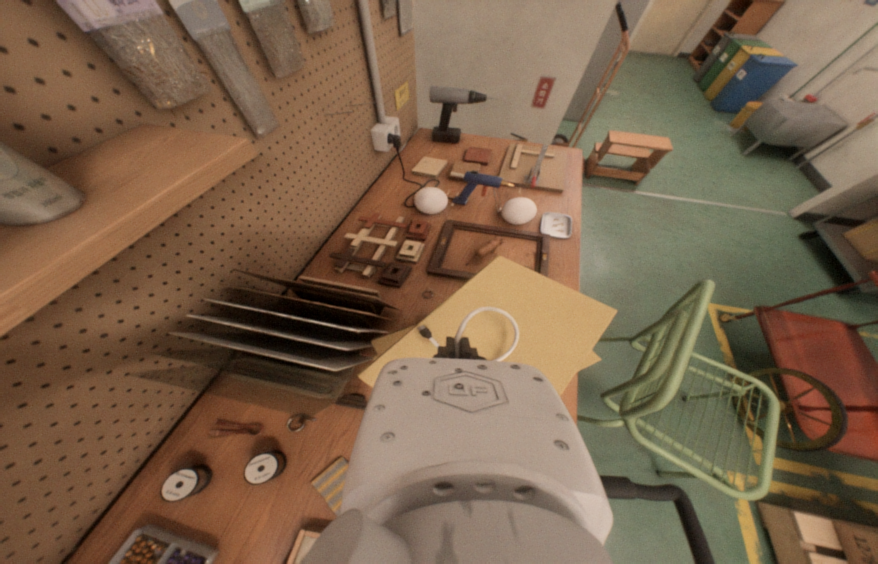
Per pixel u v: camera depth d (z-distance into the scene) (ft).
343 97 2.151
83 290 1.045
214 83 1.253
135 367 1.309
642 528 3.410
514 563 0.198
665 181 8.070
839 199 6.545
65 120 0.877
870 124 7.389
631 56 15.581
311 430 1.628
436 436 0.361
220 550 1.314
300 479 1.488
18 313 0.621
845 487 3.742
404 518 0.245
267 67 1.473
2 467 0.986
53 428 1.088
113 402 1.266
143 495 1.424
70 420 1.133
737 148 9.459
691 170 8.489
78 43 0.854
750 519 3.499
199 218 1.378
